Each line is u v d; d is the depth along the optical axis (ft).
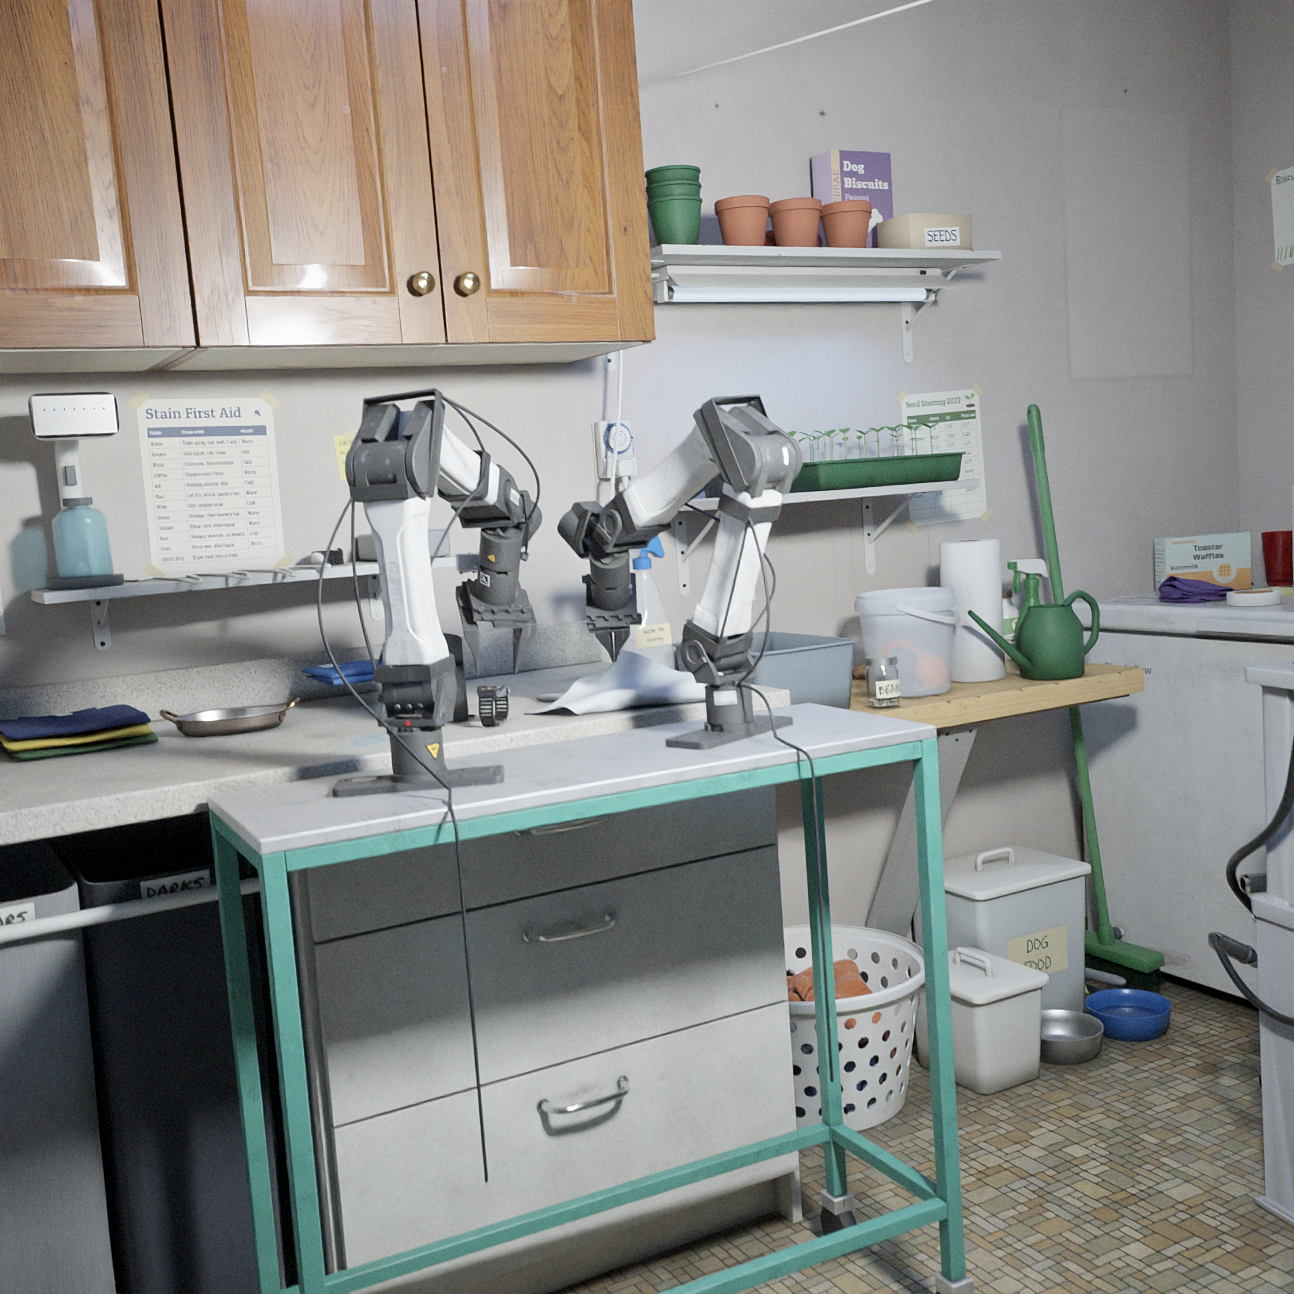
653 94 9.031
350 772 6.153
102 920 5.931
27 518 7.448
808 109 9.592
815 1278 7.091
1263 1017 7.340
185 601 7.850
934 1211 6.371
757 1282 5.977
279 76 6.900
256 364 7.699
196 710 7.833
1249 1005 10.160
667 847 7.035
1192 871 10.225
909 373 10.135
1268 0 11.128
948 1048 6.343
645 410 9.141
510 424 8.702
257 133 6.869
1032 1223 7.463
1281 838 7.143
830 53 9.648
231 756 6.417
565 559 8.934
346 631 8.291
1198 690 9.992
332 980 6.260
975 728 9.064
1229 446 11.745
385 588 5.585
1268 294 11.396
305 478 8.123
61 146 6.463
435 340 7.347
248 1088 5.899
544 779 5.635
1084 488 11.008
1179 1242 7.201
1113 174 10.944
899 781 10.318
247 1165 5.938
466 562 6.794
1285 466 11.435
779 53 9.456
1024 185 10.531
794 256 8.576
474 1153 6.638
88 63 6.509
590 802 5.490
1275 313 11.361
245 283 6.882
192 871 6.165
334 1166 6.368
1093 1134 8.389
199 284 6.776
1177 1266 6.994
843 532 9.945
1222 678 9.806
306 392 8.097
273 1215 6.471
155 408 7.713
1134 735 10.539
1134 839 10.658
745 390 9.491
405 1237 6.500
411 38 7.194
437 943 6.485
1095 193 10.869
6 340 6.399
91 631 7.629
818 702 8.545
